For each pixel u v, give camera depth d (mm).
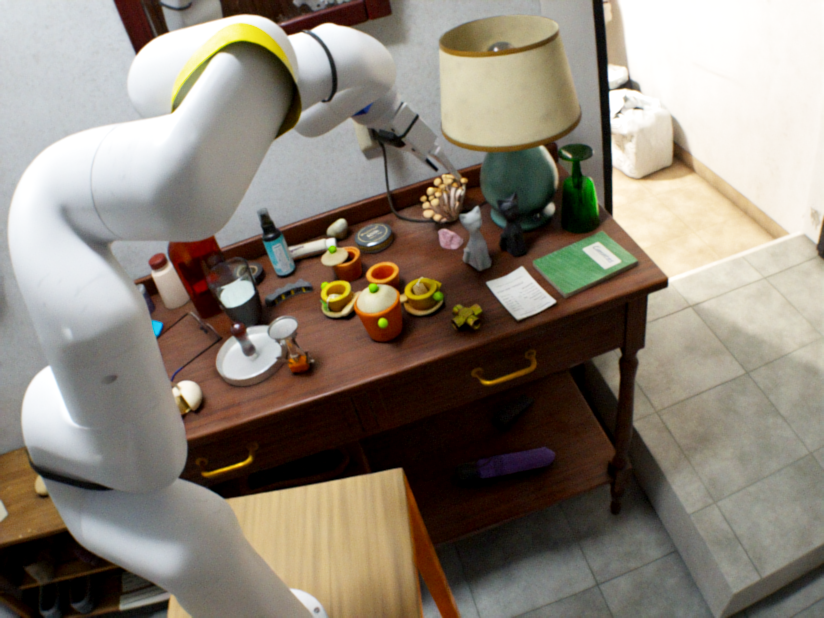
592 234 1090
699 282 1812
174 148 345
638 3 2494
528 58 876
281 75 427
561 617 1349
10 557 1352
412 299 1006
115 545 465
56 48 915
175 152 346
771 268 1784
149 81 428
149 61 426
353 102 668
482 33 1036
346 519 786
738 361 1557
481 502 1418
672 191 2504
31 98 954
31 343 1271
